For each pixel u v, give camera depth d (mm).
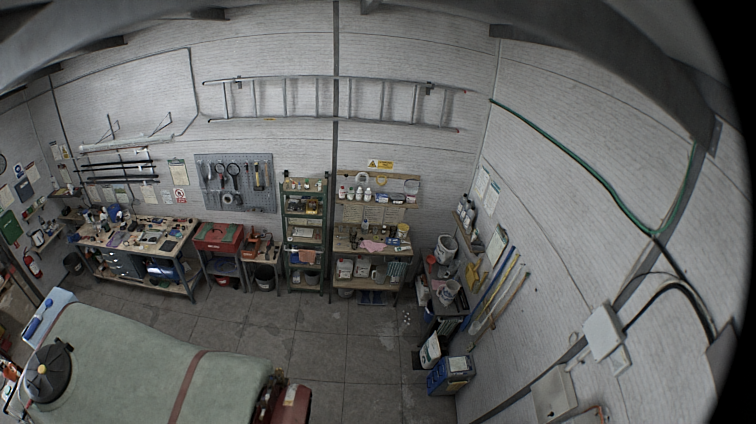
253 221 3304
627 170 649
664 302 378
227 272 3446
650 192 506
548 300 1262
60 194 3236
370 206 2943
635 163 589
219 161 2849
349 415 2285
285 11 1886
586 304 913
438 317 2442
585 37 239
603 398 581
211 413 1223
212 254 3671
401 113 2293
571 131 1057
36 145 2931
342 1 1772
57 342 1318
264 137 2645
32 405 938
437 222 2928
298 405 1374
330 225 3173
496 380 1647
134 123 2693
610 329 640
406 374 2575
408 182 2700
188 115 2585
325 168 2758
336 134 2521
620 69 233
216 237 3146
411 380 2511
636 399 369
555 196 1270
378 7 1754
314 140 2594
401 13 1747
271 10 1891
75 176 3286
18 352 2469
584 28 229
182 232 3178
